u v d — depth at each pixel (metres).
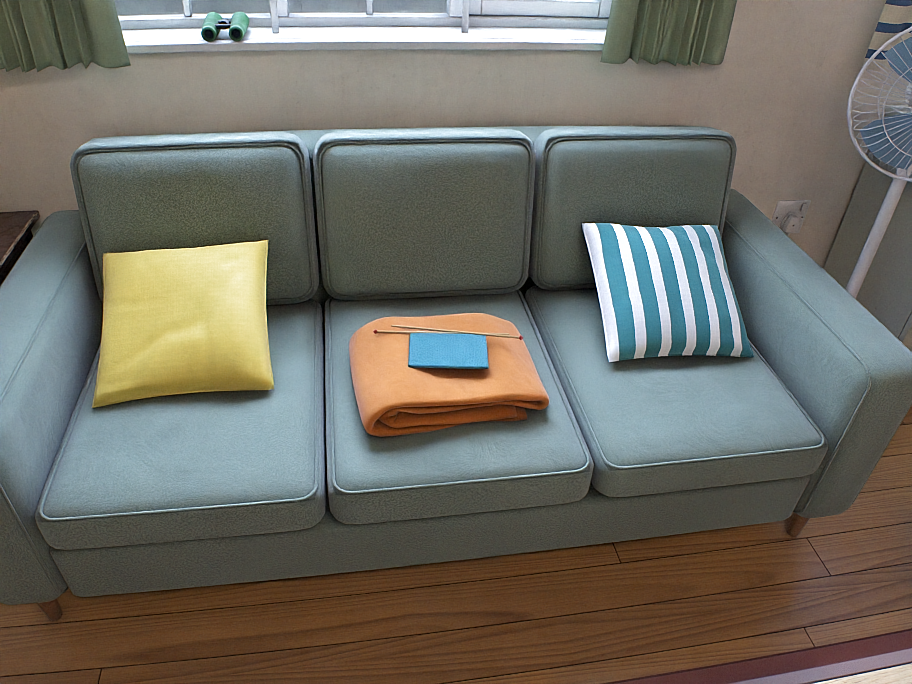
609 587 1.576
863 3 1.767
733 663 1.429
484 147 1.544
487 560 1.622
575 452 1.333
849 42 1.829
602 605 1.538
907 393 1.326
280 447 1.298
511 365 1.405
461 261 1.652
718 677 1.403
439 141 1.534
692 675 1.405
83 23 1.476
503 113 1.806
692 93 1.853
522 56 1.722
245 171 1.474
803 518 1.655
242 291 1.426
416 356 1.379
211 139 1.463
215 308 1.396
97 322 1.569
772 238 1.702
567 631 1.484
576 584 1.579
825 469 1.460
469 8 1.758
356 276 1.626
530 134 1.692
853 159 2.063
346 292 1.659
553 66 1.750
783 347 1.560
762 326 1.633
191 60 1.600
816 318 1.460
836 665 1.429
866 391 1.324
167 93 1.636
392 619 1.489
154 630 1.437
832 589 1.588
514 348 1.471
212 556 1.314
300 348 1.560
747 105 1.900
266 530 1.247
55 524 1.160
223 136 1.484
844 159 2.058
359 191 1.524
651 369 1.522
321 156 1.509
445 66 1.708
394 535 1.362
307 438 1.333
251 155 1.473
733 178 2.039
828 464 1.450
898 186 1.648
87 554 1.257
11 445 1.136
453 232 1.609
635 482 1.335
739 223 1.767
